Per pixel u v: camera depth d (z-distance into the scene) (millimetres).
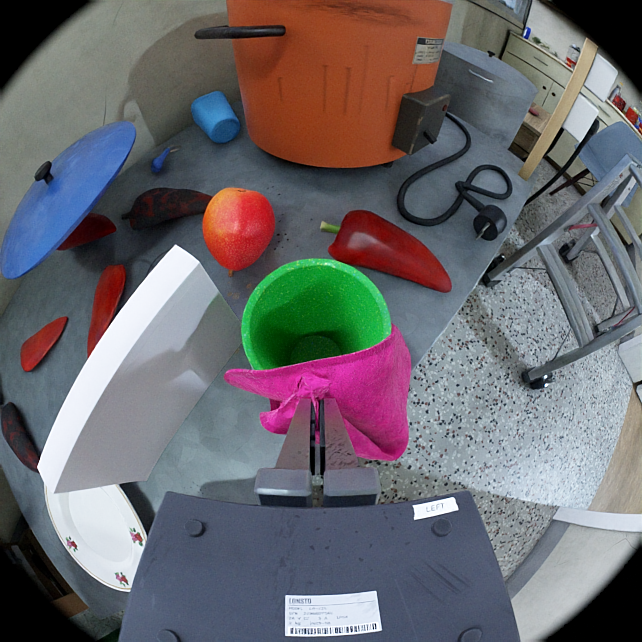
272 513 71
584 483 673
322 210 320
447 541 57
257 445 232
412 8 114
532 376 781
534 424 796
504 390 847
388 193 332
